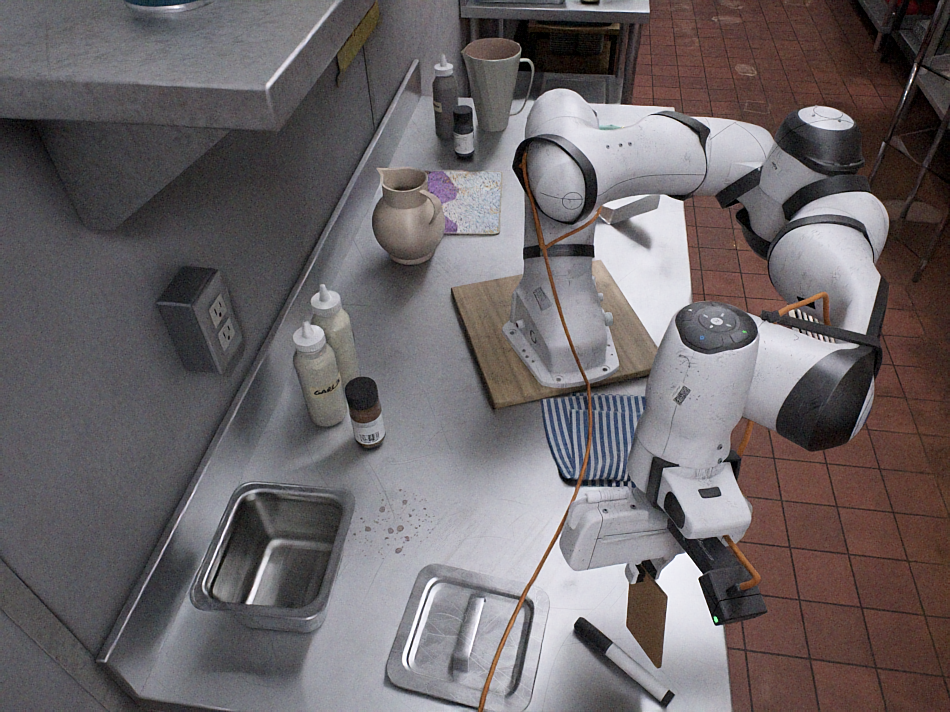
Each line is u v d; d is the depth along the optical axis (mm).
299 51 481
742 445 696
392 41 1701
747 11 4853
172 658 866
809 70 4154
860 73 4111
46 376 665
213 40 493
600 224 1508
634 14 2408
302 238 1253
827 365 634
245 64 463
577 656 858
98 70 460
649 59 4312
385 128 1642
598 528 689
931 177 3289
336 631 886
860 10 4824
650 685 817
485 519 997
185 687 841
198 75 452
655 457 652
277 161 1124
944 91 3391
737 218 1038
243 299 1049
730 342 594
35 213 635
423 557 957
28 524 659
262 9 536
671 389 619
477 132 1811
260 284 1101
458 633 880
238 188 1004
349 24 572
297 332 1028
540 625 878
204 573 838
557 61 3935
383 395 1169
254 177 1050
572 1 2483
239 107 451
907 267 2819
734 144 984
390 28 1675
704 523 622
